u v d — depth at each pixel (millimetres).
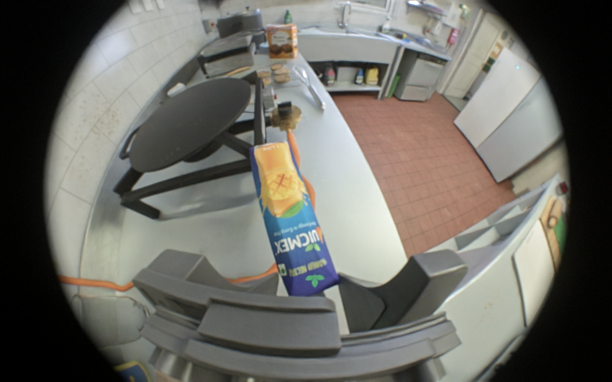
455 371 116
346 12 1247
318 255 125
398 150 1536
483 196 1251
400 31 1438
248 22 650
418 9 1088
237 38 537
